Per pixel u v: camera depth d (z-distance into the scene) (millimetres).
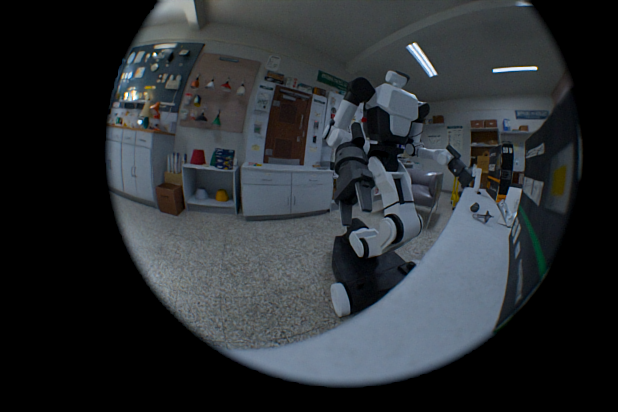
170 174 690
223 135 1373
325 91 2157
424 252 892
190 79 925
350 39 1844
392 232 456
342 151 343
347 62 2521
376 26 1478
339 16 1350
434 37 1369
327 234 1229
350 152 330
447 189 3138
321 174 1654
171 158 757
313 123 2031
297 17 1330
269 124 1633
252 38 1405
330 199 1734
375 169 660
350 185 263
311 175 1572
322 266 758
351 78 2673
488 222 137
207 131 1218
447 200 2439
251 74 1515
